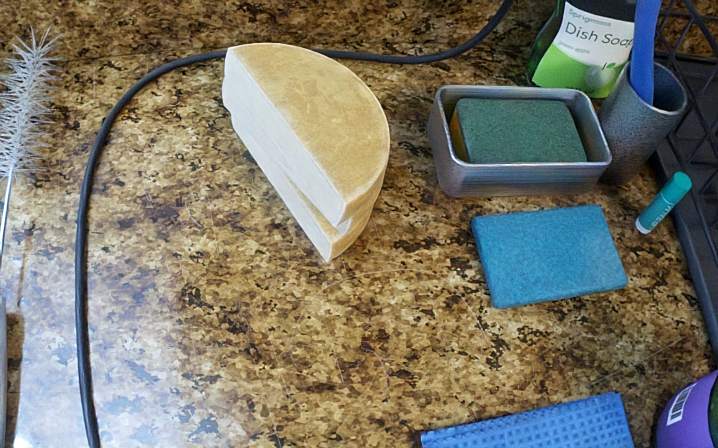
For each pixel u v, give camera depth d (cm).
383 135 37.5
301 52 39.5
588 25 42.5
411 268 41.9
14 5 42.3
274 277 40.9
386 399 37.5
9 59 42.8
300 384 37.6
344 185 34.8
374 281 41.3
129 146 45.2
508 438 35.6
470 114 44.1
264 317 39.6
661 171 46.2
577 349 39.8
